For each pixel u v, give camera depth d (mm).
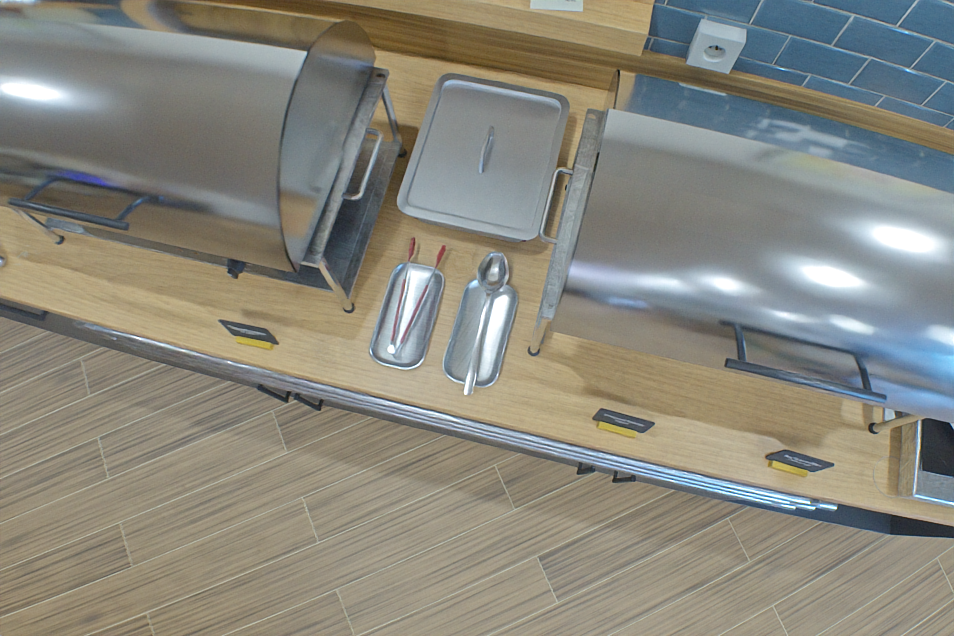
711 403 980
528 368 998
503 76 1186
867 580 1706
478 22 1002
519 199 1030
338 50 760
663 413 975
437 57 1199
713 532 1758
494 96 1097
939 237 601
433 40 1153
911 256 603
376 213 1035
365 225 1028
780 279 627
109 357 1922
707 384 990
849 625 1665
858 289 617
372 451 1832
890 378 670
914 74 930
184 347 1036
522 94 1096
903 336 630
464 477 1809
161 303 1033
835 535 1751
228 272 936
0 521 1745
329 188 830
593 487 1801
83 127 682
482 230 1003
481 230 1003
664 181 621
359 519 1769
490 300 1032
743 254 624
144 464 1814
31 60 678
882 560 1724
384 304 1021
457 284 1045
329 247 1014
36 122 689
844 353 660
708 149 625
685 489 1597
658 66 1076
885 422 925
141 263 1057
